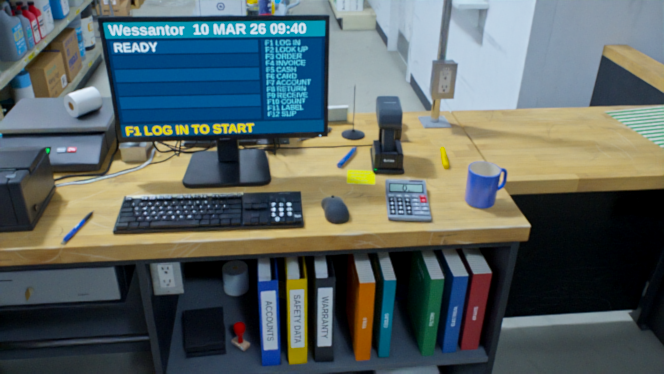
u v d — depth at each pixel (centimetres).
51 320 224.3
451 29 386.9
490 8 318.8
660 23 277.3
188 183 156.6
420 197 152.2
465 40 360.6
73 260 136.1
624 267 241.4
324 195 155.7
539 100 290.3
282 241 139.7
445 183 162.5
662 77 241.0
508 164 172.8
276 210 144.6
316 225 143.5
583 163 174.3
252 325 179.0
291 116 157.0
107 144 172.1
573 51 279.6
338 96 477.1
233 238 138.2
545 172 169.0
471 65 351.7
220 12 332.2
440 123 196.0
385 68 538.4
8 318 221.7
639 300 251.6
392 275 156.6
